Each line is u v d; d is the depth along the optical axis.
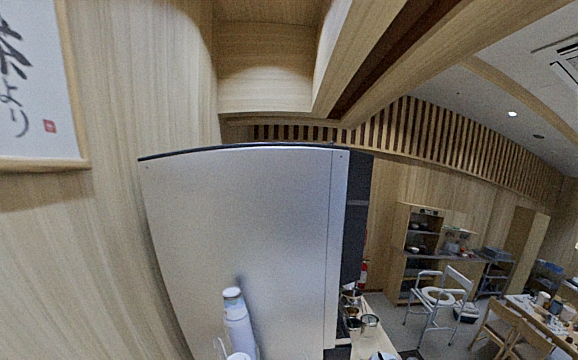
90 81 0.183
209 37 0.564
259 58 0.801
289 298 0.739
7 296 0.135
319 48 0.686
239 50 0.738
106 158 0.299
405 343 2.537
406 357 2.327
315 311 0.794
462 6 0.209
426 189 2.785
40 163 0.144
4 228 0.121
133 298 0.475
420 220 3.032
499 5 0.173
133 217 0.449
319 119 1.278
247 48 0.743
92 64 0.169
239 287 0.670
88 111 0.208
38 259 0.183
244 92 0.912
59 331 0.230
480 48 0.314
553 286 3.595
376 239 3.088
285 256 0.653
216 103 0.891
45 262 0.198
